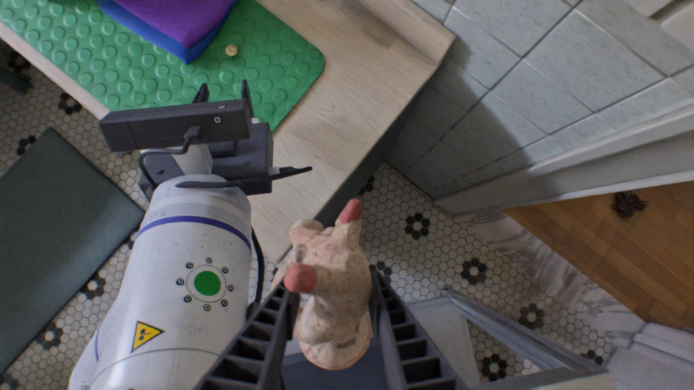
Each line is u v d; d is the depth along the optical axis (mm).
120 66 593
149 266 296
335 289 143
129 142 346
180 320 270
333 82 597
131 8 577
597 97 455
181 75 592
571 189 668
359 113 593
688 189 1475
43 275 1420
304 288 135
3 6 601
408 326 132
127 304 281
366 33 605
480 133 741
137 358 251
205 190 350
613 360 1385
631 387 1253
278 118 587
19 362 1399
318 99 594
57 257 1427
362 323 241
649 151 459
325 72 598
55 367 1398
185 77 592
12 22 599
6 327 1402
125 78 591
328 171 584
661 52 354
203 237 317
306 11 608
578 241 1453
